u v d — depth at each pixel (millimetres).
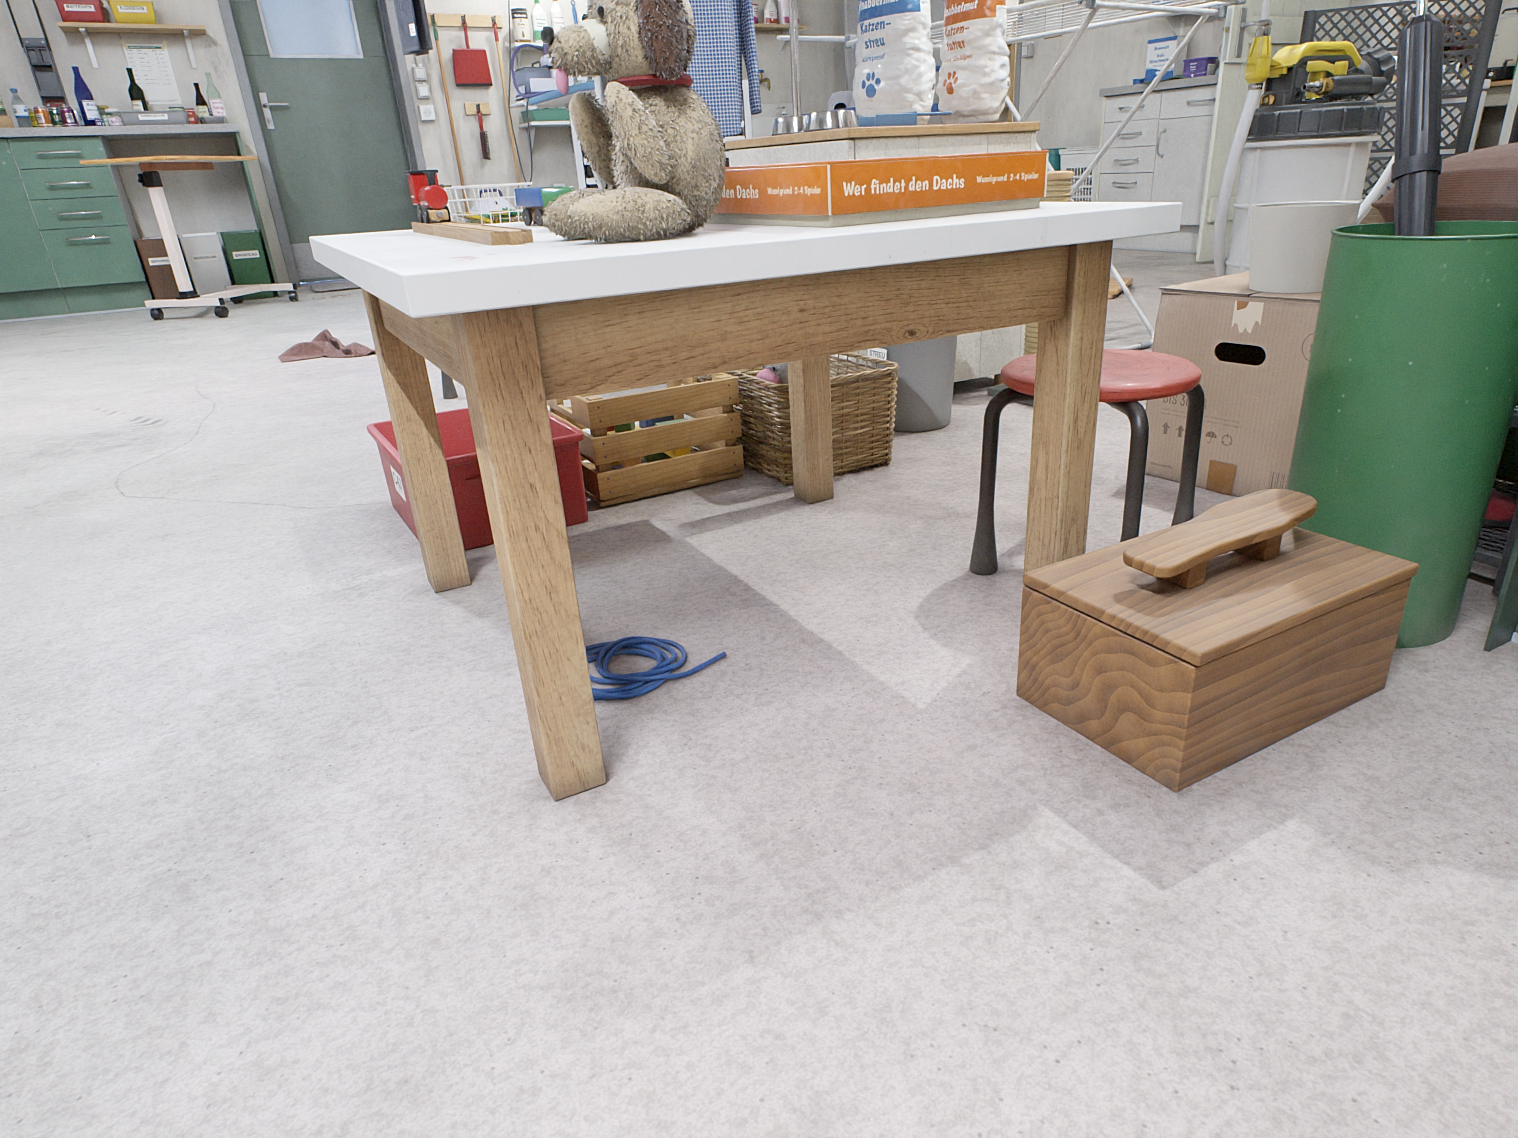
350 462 2091
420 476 1329
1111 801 876
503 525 796
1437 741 939
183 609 1386
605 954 733
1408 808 847
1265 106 1990
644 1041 657
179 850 873
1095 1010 664
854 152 2021
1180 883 774
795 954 724
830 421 1649
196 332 4225
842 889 787
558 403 1795
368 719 1074
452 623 1299
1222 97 4487
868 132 2008
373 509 1777
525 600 828
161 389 2999
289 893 813
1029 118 6625
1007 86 2144
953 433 2076
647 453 1725
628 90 802
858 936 738
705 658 1172
